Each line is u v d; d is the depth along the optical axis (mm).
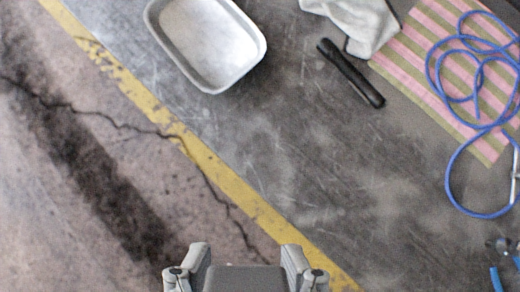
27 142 1822
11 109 1884
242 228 1544
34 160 1795
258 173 665
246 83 694
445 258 583
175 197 1617
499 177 585
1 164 1844
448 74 626
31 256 1719
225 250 1544
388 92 644
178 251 1578
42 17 1946
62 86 1826
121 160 1692
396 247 603
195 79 674
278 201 651
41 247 1714
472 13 628
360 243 615
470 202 589
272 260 1503
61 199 1727
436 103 623
